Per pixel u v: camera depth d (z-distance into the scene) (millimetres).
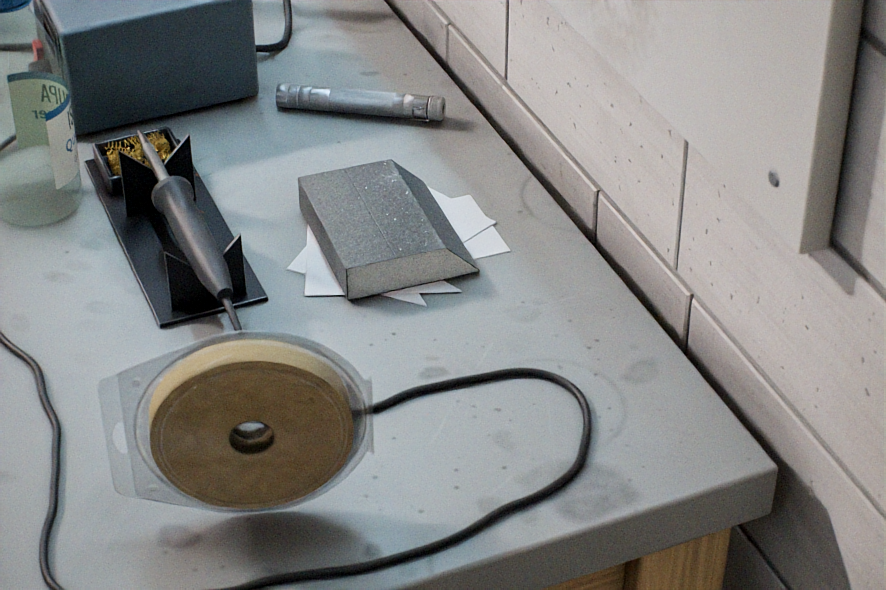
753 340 997
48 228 1141
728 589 1113
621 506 935
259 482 905
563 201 1210
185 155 1135
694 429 984
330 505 936
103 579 891
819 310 917
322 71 1301
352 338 1050
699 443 975
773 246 948
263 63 1312
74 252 1120
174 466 889
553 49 1159
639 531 940
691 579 1012
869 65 814
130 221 1140
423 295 1083
